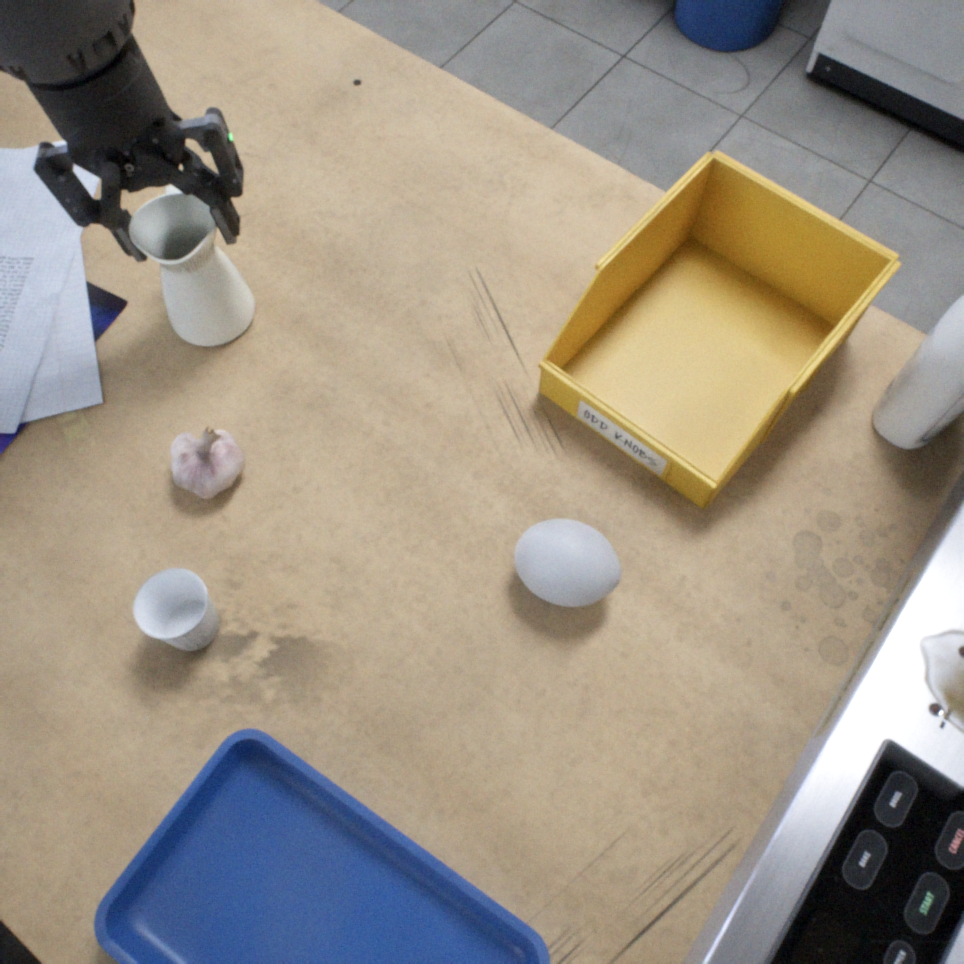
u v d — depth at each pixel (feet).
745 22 6.831
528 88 6.926
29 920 1.910
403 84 2.979
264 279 2.636
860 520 2.293
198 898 1.914
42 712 2.098
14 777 2.036
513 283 2.623
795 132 6.708
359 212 2.743
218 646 2.163
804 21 7.229
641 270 2.502
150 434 2.415
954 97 6.283
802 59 7.042
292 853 1.951
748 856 1.910
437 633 2.173
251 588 2.226
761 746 2.053
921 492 2.325
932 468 2.355
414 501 2.324
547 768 2.036
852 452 2.377
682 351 2.494
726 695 2.104
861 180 6.500
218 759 1.954
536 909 1.912
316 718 2.088
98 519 2.309
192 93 2.968
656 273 2.611
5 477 2.363
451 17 7.280
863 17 6.260
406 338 2.543
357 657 2.149
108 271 2.653
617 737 2.064
